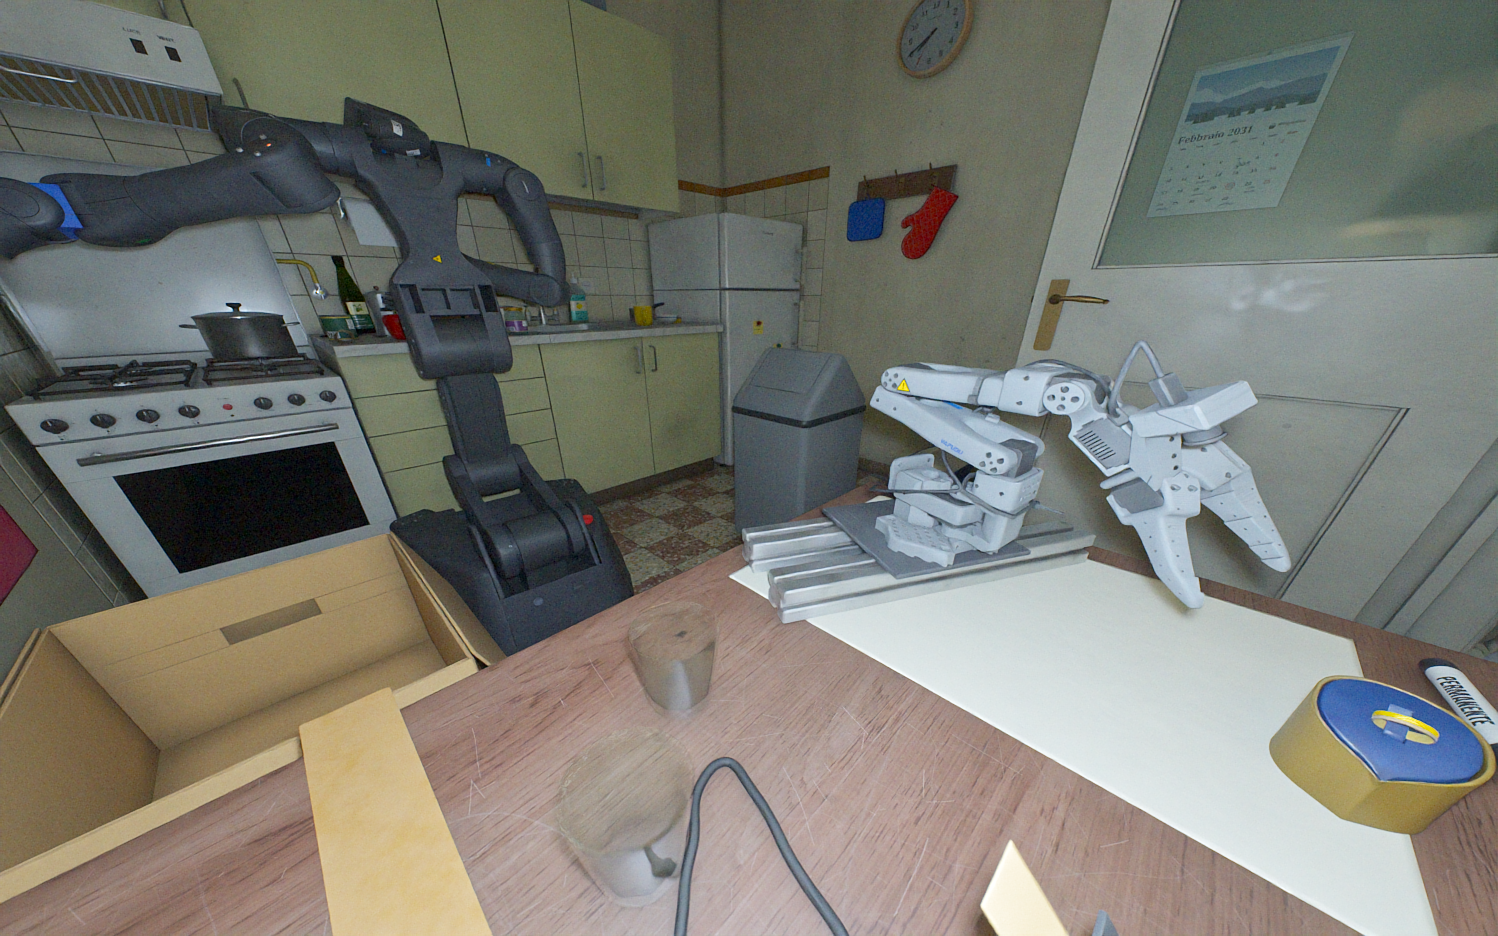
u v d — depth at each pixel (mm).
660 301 2570
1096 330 1207
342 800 265
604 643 385
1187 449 286
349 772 280
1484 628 969
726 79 2462
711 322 2345
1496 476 895
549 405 1823
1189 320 1083
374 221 1630
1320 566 1067
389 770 282
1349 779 250
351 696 656
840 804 263
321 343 1485
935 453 1819
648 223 2458
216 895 223
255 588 590
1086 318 1214
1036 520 1476
